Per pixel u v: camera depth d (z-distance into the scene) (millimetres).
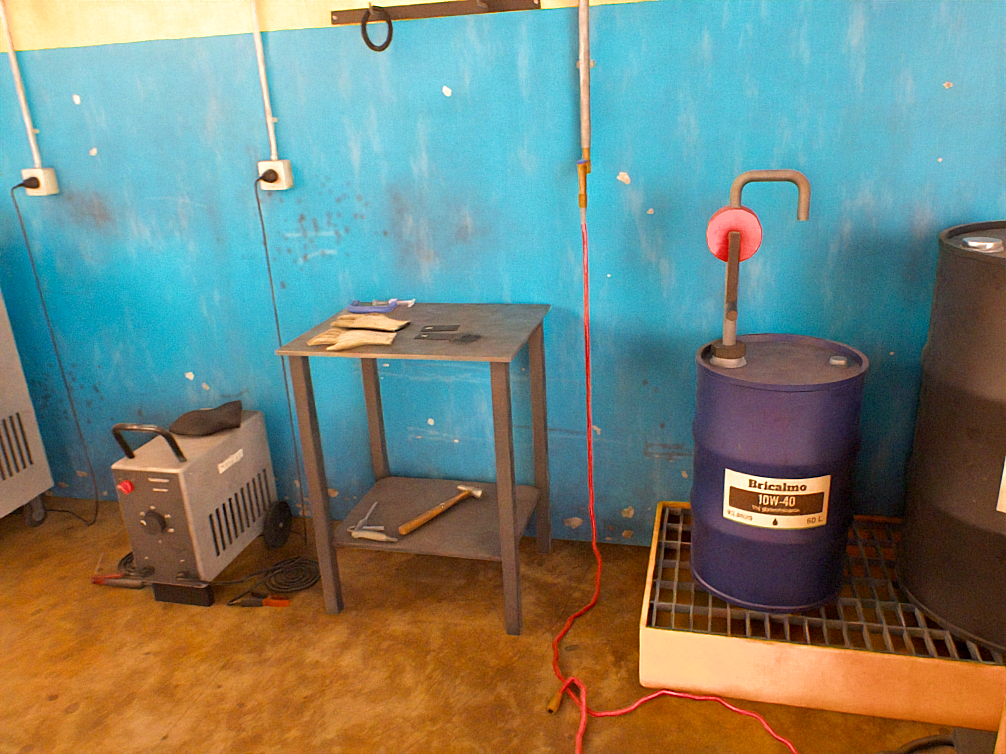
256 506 2601
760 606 1990
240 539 2518
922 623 1925
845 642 1906
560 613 2296
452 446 2652
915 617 2181
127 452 2290
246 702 2019
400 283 2495
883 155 2051
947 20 1919
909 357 2207
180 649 2230
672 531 2417
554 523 2660
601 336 2398
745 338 2136
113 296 2769
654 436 2468
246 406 2795
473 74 2225
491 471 2649
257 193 2340
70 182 2653
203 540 2332
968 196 2037
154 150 2539
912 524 1980
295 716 1964
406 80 2274
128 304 2766
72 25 2460
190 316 2722
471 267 2421
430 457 2687
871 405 2277
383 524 2353
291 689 2055
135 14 2399
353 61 2292
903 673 1811
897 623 2162
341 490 2821
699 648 1918
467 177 2329
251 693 2049
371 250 2480
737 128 2111
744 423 1858
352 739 1884
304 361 2084
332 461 2788
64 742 1922
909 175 2052
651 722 1887
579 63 2112
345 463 2778
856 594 2041
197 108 2455
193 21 2364
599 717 1911
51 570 2650
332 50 2295
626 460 2518
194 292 2685
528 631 2227
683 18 2052
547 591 2400
